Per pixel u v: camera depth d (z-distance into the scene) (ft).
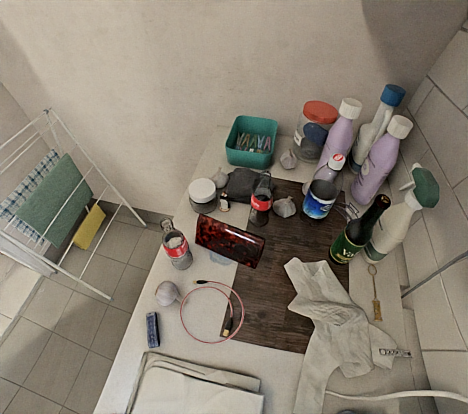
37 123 3.709
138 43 2.236
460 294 1.150
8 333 3.968
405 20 1.531
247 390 1.165
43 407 3.280
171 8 1.885
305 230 1.958
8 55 2.670
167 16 1.953
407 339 1.380
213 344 1.455
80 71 2.657
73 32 2.240
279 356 1.391
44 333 3.989
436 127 1.571
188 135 3.205
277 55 2.053
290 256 1.820
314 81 2.161
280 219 2.033
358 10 1.562
